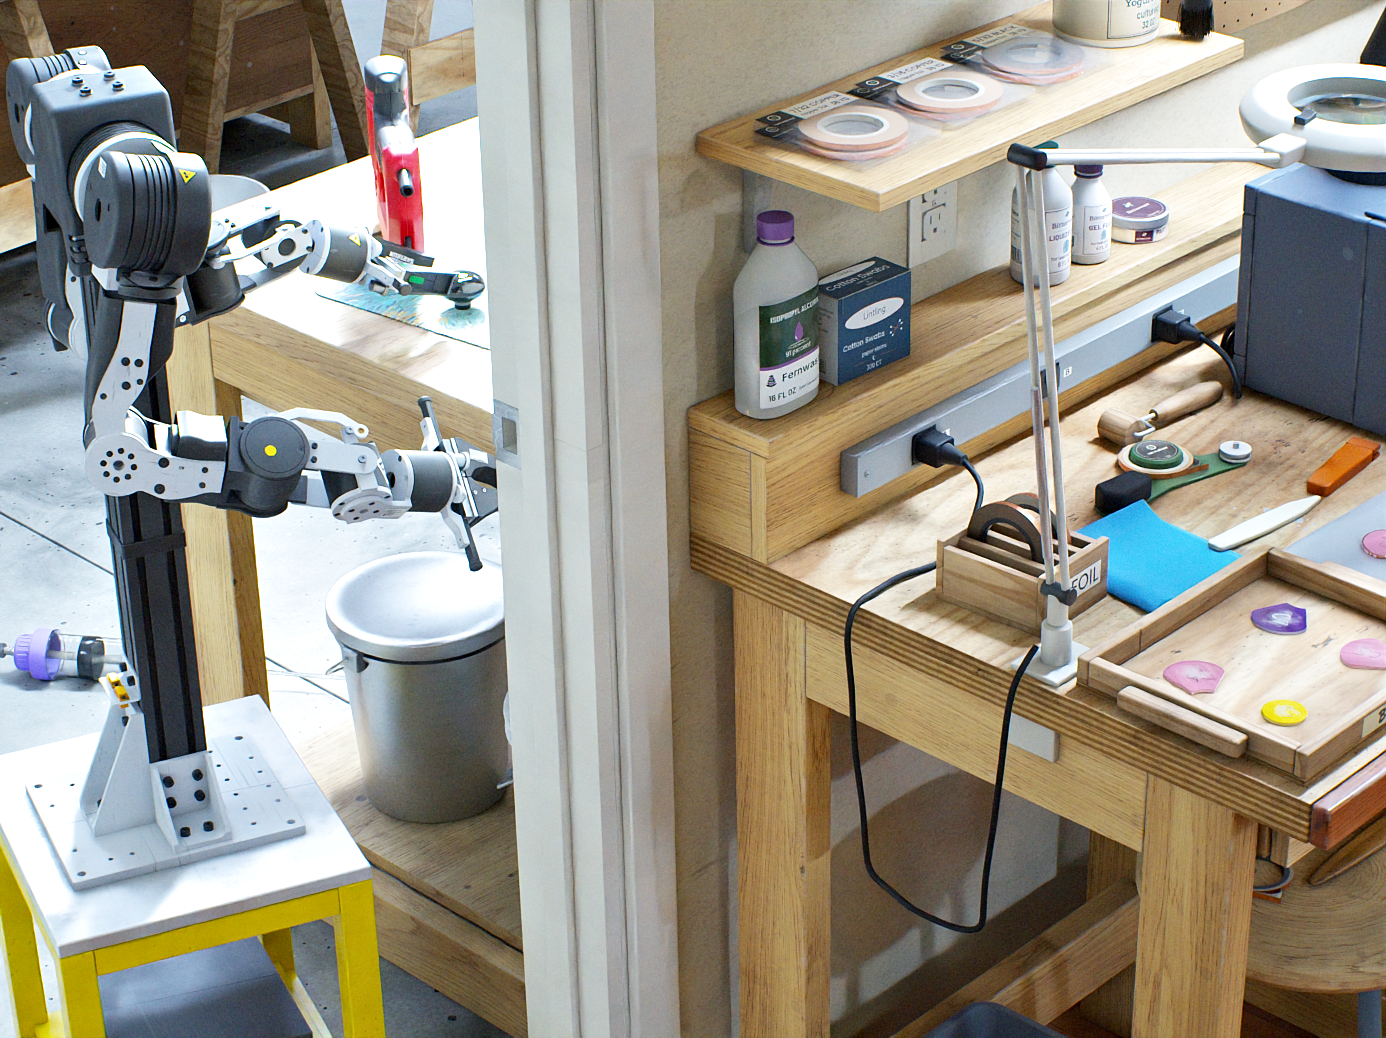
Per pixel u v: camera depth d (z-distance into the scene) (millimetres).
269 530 4667
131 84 2760
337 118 5936
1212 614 2662
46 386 5144
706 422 2760
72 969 2923
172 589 2983
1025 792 2651
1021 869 3443
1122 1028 3510
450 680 3533
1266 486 2886
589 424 2687
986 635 2651
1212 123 3253
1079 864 3532
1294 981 2711
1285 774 2437
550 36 2539
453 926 3479
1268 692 2545
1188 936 2570
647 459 2736
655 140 2614
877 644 2701
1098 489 2835
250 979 3229
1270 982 2719
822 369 2813
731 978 3103
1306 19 3326
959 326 2916
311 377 3270
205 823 3049
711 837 3004
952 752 2699
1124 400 3057
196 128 5644
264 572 4550
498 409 2762
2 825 3091
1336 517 2828
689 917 3019
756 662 2846
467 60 5310
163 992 3210
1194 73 2815
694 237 2710
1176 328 3051
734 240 2750
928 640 2653
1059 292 2983
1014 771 2651
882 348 2831
